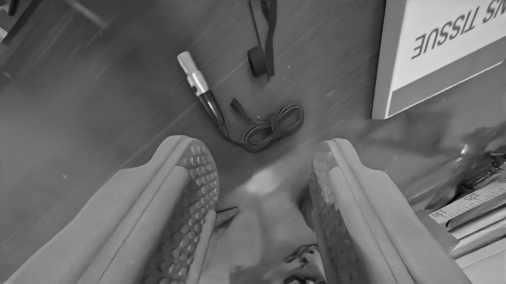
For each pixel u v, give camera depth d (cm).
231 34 6.9
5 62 5.8
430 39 7.8
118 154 8.7
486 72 11.3
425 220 19.1
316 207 6.1
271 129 9.8
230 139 9.5
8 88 6.2
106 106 7.3
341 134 11.5
